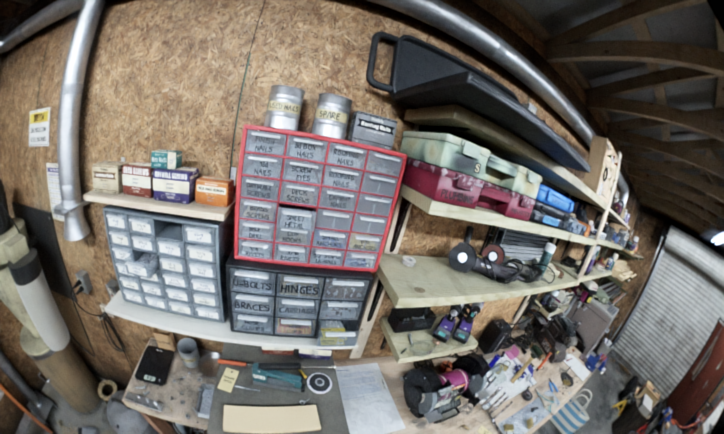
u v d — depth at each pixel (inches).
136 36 17.19
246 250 26.12
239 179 22.64
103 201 17.89
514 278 31.72
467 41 24.39
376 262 29.70
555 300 54.75
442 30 24.03
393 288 27.28
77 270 25.57
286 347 28.64
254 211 25.31
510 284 33.44
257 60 23.70
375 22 24.43
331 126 23.69
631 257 49.57
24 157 13.99
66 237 18.82
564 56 25.28
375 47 24.01
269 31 22.51
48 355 16.08
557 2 18.56
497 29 26.77
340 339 29.52
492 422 30.40
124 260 22.44
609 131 40.98
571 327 44.88
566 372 40.54
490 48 24.14
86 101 17.71
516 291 31.67
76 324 28.73
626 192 51.28
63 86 12.14
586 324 51.01
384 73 27.40
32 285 14.01
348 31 24.42
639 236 76.35
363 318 40.67
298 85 26.02
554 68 31.07
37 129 14.17
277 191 28.06
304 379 28.39
